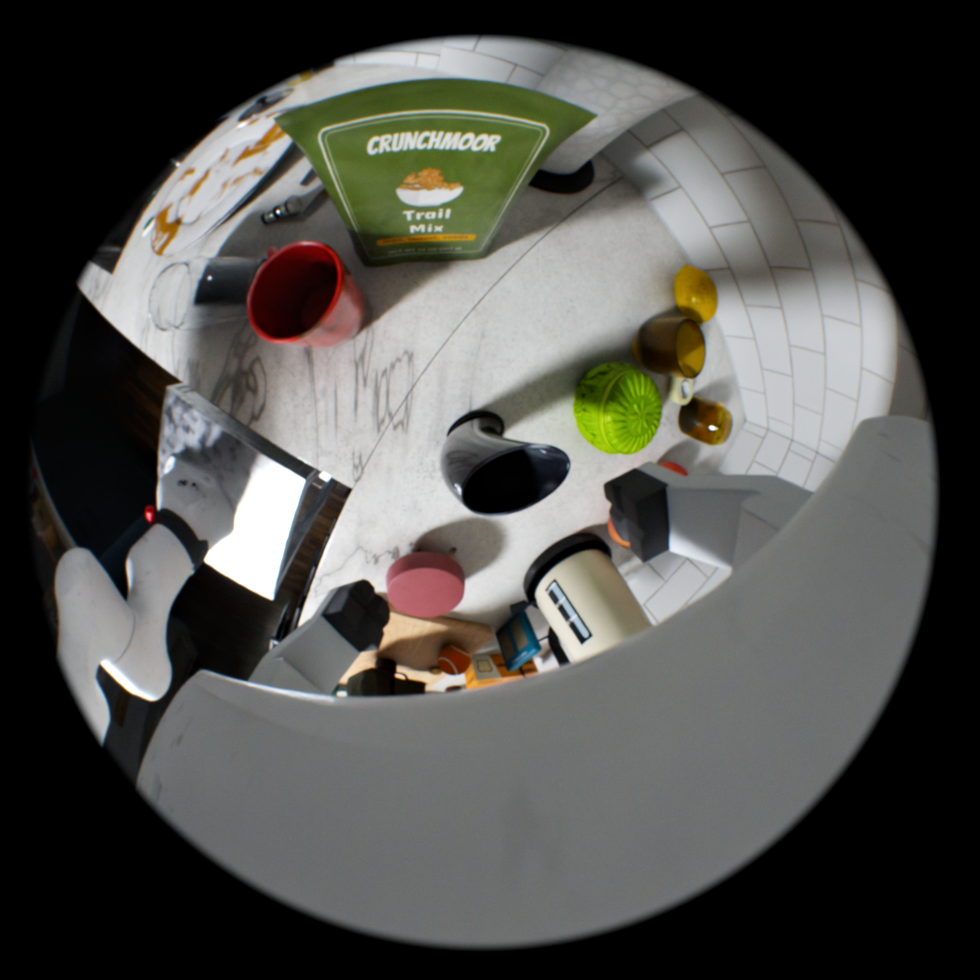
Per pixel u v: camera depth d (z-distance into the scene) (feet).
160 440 0.705
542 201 0.517
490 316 0.742
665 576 1.522
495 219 0.375
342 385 0.738
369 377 0.752
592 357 0.884
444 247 0.518
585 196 0.503
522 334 0.795
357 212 0.262
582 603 1.025
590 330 0.826
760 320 0.580
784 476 0.924
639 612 0.898
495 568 1.295
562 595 1.118
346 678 1.504
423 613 1.083
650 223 0.567
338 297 0.385
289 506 1.200
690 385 0.975
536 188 0.480
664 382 1.005
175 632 3.626
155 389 1.747
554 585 1.180
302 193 0.299
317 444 0.806
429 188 0.238
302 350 0.637
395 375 0.772
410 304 0.666
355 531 1.010
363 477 0.912
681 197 0.338
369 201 0.237
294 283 0.426
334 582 1.113
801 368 0.506
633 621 0.862
